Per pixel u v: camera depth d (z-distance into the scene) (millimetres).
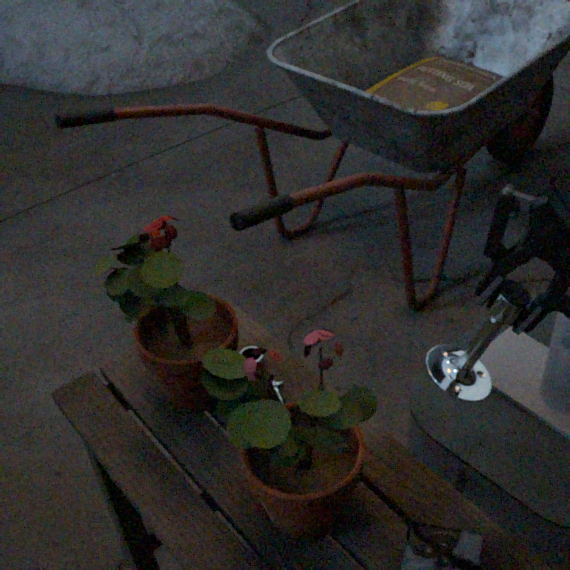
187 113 1766
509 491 1164
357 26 2070
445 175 1847
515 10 2077
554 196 581
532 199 608
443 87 1942
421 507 856
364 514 855
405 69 2050
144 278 790
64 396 1026
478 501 1285
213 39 3254
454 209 1924
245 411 668
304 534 818
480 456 1222
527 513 1152
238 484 899
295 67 1798
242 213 1242
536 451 1220
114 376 1050
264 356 1063
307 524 794
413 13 2191
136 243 913
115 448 952
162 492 896
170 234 827
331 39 2022
